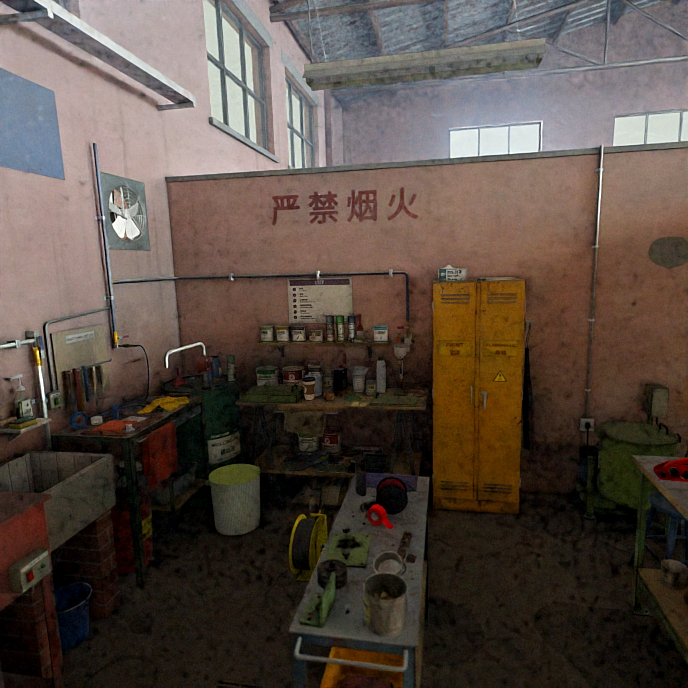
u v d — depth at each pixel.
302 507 3.636
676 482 2.136
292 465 3.637
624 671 2.138
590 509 3.366
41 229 2.716
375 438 3.942
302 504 3.682
